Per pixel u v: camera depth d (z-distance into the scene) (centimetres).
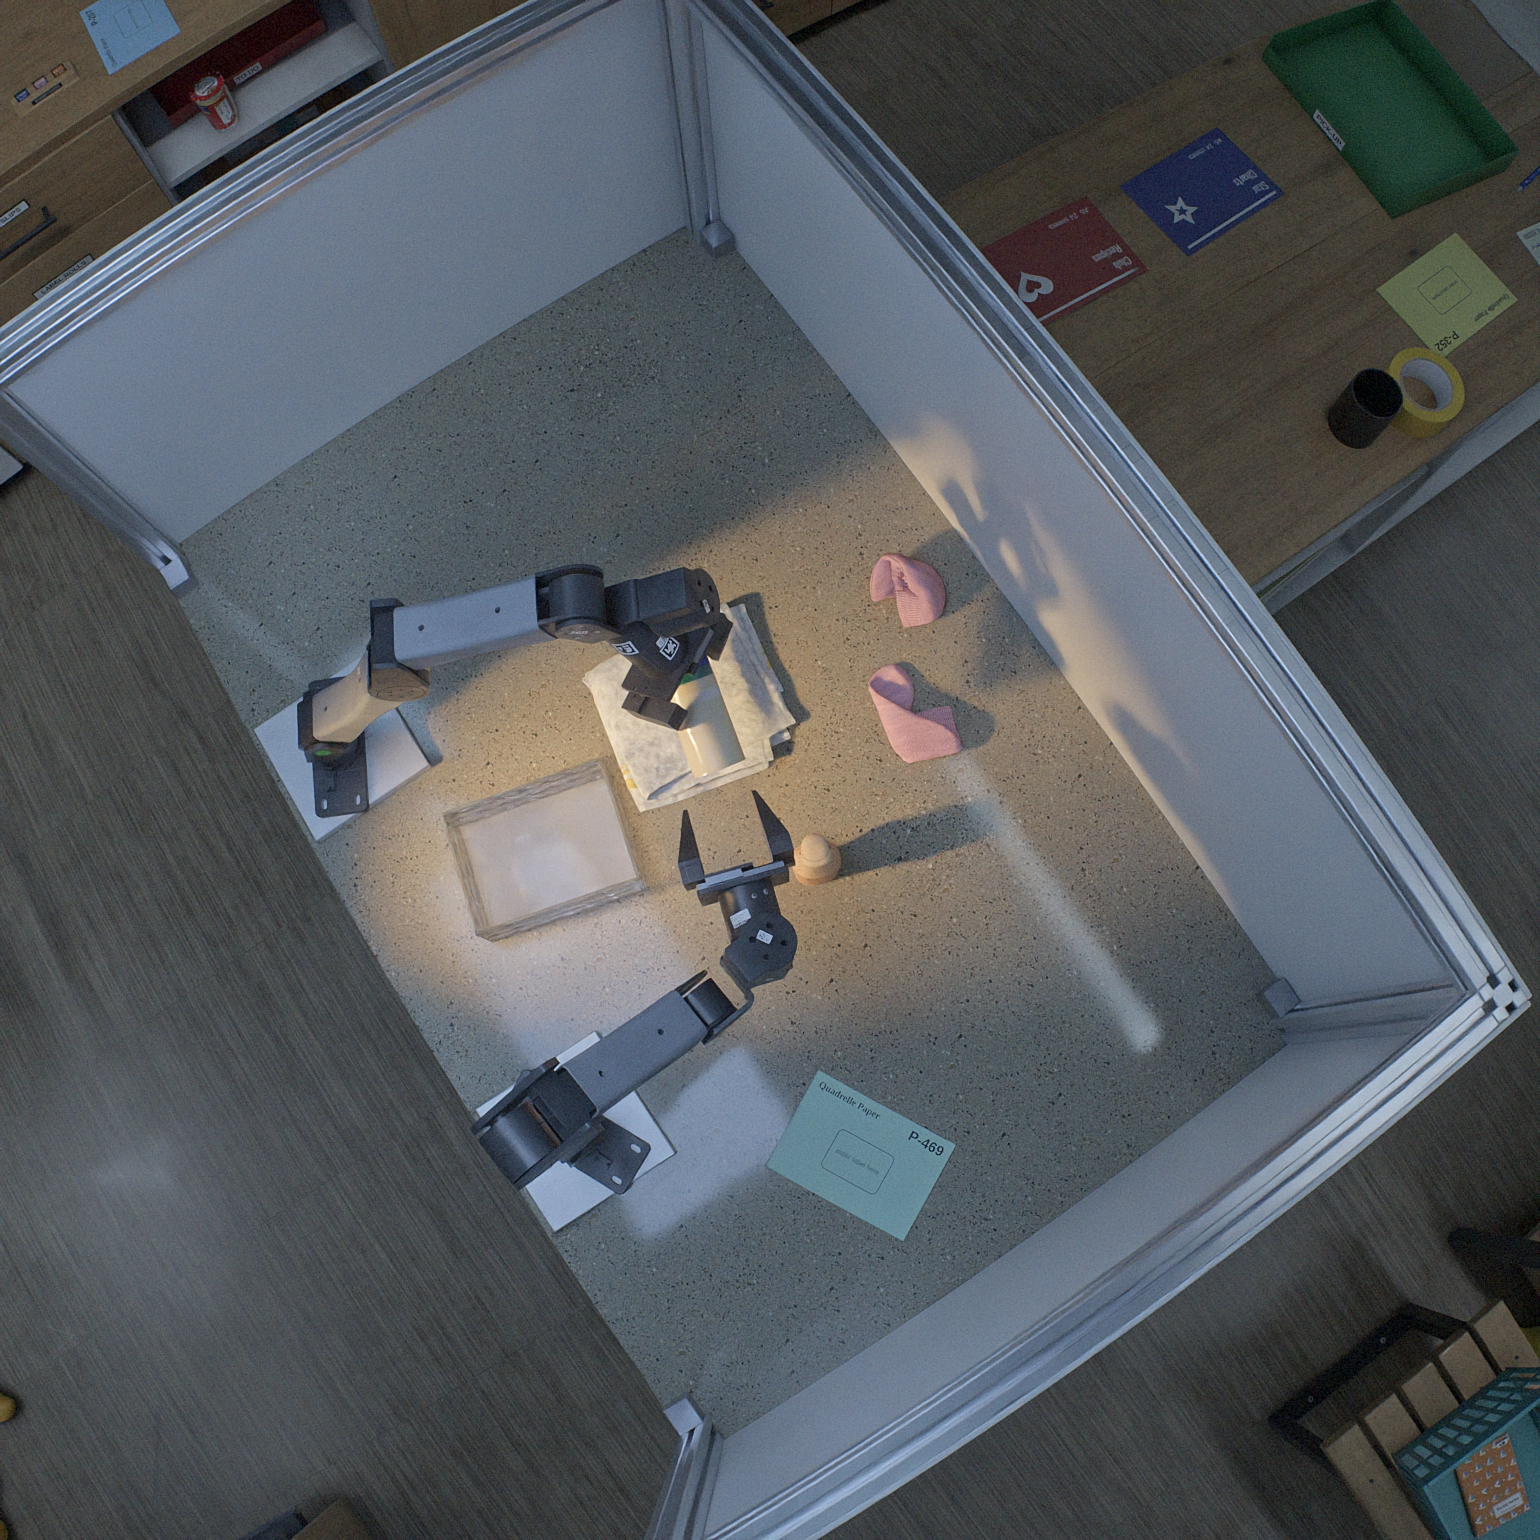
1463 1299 238.7
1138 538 128.6
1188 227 183.2
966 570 186.8
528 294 190.4
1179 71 293.0
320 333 169.0
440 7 219.0
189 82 223.7
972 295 129.9
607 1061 135.3
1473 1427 181.5
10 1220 243.8
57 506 273.6
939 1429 110.3
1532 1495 189.0
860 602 186.0
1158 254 182.5
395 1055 250.5
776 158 160.6
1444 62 183.9
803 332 194.1
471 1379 238.5
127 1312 240.4
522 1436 236.3
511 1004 175.9
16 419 139.5
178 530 186.2
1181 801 171.1
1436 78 187.8
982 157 287.6
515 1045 174.8
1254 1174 113.4
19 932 255.3
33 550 271.7
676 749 179.3
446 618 139.7
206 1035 251.2
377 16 212.1
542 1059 174.5
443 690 184.2
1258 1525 231.0
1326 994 162.3
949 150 288.0
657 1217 170.4
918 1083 173.5
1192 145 186.1
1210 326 180.2
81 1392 237.0
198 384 161.9
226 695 264.6
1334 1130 114.8
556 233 181.3
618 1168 168.9
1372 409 176.5
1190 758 160.2
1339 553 257.0
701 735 160.1
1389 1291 239.5
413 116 139.0
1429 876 118.5
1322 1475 232.7
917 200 132.2
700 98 166.0
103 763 262.1
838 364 189.3
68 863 258.1
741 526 188.4
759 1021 175.2
